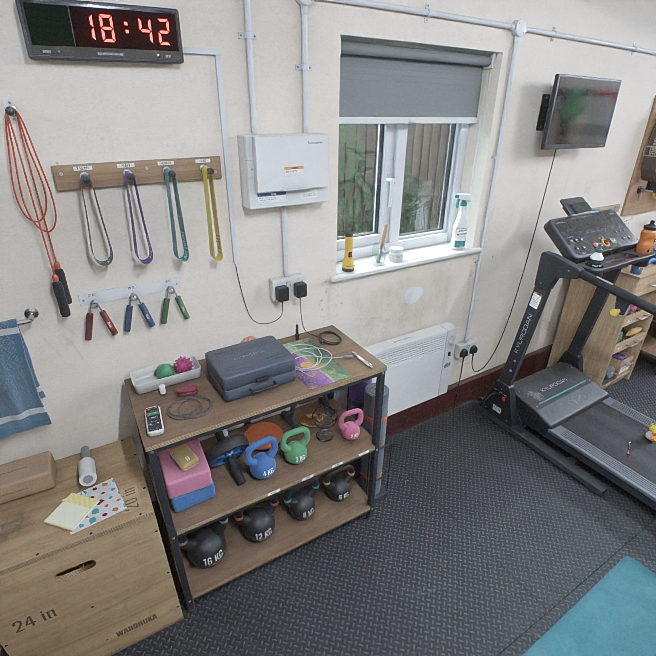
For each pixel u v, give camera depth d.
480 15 1.752
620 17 2.185
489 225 2.303
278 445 1.811
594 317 2.672
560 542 1.932
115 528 1.297
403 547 1.912
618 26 2.204
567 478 2.273
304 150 1.487
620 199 2.891
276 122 1.507
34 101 1.146
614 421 2.474
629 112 2.552
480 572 1.806
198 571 1.697
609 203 2.838
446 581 1.771
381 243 1.976
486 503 2.128
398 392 2.314
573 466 2.288
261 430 1.874
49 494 1.395
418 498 2.156
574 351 2.841
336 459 1.748
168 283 1.537
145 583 1.451
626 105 2.509
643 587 1.731
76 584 1.305
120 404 1.630
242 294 1.697
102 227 1.358
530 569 1.817
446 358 2.414
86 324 1.417
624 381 3.093
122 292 1.467
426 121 1.907
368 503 2.000
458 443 2.513
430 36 1.676
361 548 1.906
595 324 2.805
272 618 1.635
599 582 1.753
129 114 1.273
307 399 1.512
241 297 1.714
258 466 1.607
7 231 1.232
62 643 1.370
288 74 1.461
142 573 1.426
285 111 1.507
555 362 3.127
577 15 2.026
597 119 2.214
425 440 2.534
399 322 2.244
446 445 2.497
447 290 2.338
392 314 2.193
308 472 1.684
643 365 3.290
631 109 2.551
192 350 1.696
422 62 1.793
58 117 1.187
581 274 1.989
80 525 1.292
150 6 1.160
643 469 2.139
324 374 1.596
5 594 1.192
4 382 1.310
